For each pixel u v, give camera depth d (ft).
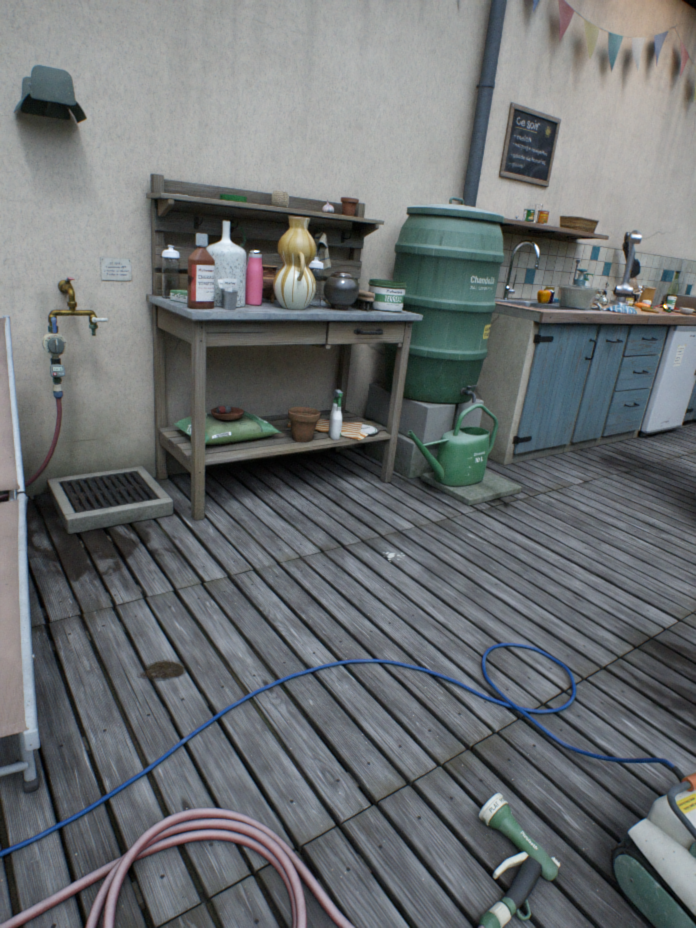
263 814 4.001
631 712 5.303
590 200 13.002
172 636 5.667
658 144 13.739
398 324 8.793
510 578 7.297
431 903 3.536
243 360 9.441
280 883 3.569
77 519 7.254
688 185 15.070
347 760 4.497
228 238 7.423
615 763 4.689
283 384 10.037
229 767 4.335
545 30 10.614
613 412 12.798
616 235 14.002
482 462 9.733
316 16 8.187
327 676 5.357
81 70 6.843
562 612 6.688
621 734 5.039
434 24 9.286
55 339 7.195
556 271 13.028
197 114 7.758
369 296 8.470
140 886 3.469
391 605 6.514
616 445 13.227
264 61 8.005
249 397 9.742
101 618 5.817
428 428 9.799
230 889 3.506
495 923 3.355
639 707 5.329
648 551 8.355
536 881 3.637
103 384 8.295
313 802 4.127
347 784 4.294
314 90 8.554
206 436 8.035
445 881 3.670
